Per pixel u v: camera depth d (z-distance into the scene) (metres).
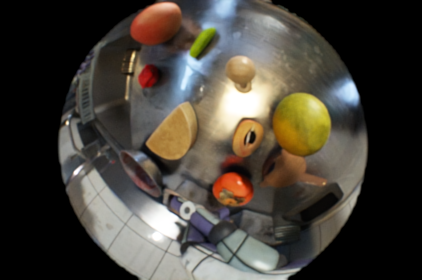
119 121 0.387
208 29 0.075
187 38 0.099
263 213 0.250
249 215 0.231
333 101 0.075
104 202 0.229
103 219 0.171
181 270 0.168
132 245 0.171
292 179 0.147
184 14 0.069
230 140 0.166
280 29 0.056
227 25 0.077
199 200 0.209
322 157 0.122
